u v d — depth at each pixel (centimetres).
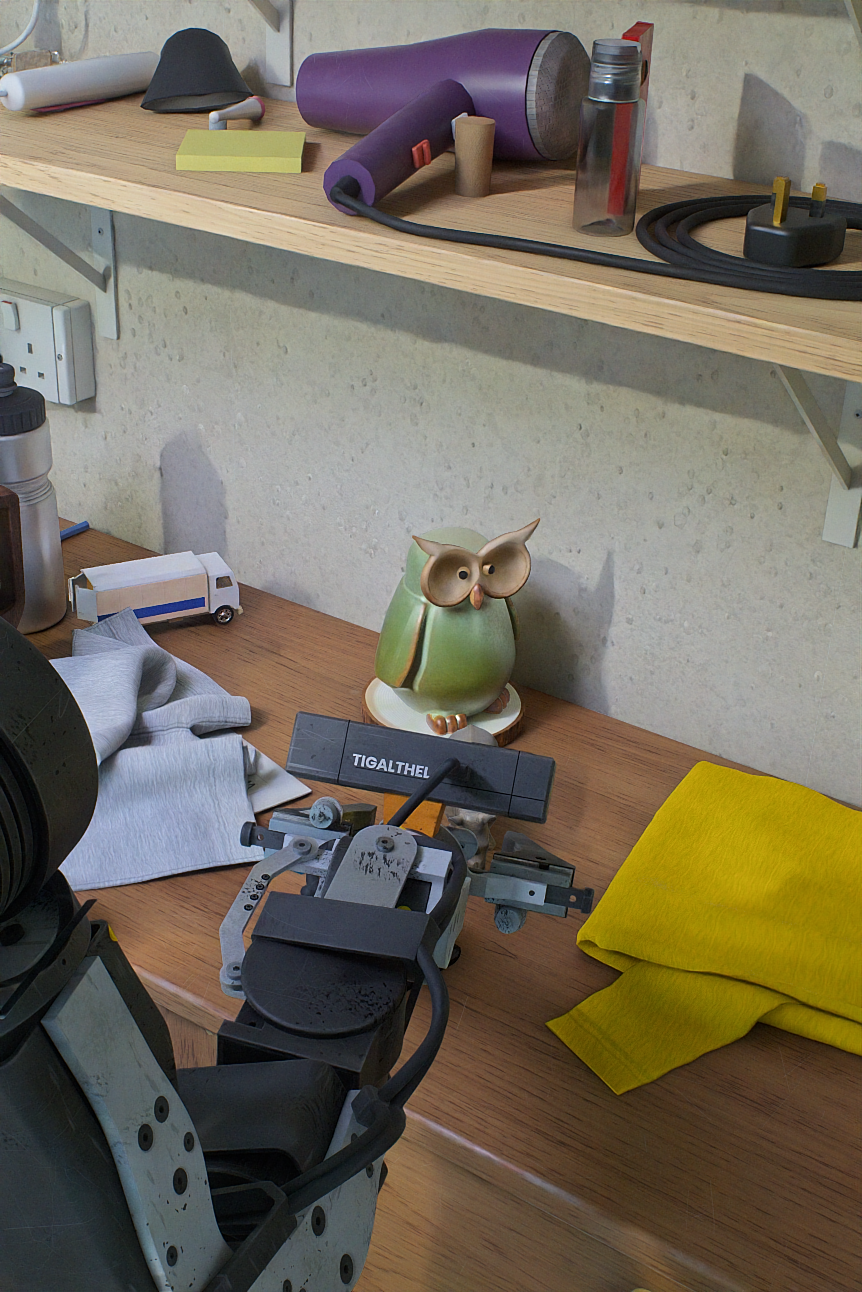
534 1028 93.7
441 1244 91.7
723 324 79.7
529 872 82.4
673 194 99.7
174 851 106.1
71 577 141.2
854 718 114.1
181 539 146.5
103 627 129.1
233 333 133.4
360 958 64.6
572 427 118.2
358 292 124.6
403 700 119.5
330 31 117.0
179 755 110.0
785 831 108.2
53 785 45.8
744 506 112.7
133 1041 50.0
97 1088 48.1
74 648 125.5
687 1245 80.4
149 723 116.1
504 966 98.4
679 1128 87.3
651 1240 80.7
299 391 131.8
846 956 97.1
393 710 121.0
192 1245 50.9
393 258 89.3
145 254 135.7
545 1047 92.4
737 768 118.2
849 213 94.9
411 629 115.2
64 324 139.8
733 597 116.0
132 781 109.2
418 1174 90.4
